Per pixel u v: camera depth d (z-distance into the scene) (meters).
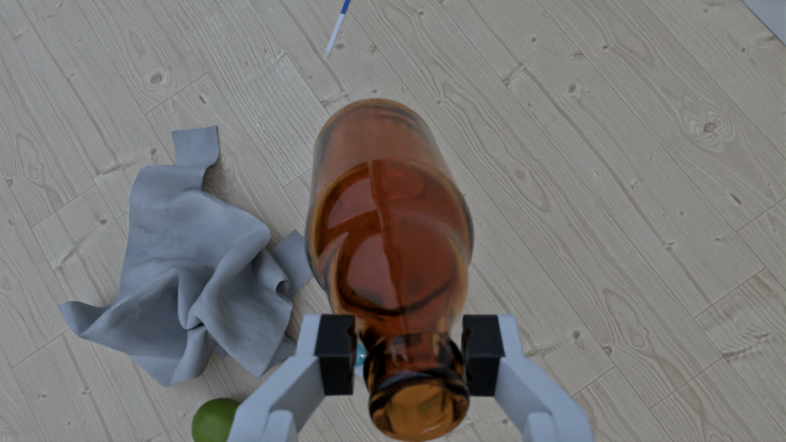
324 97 0.617
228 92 0.630
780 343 0.521
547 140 0.582
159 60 0.647
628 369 0.530
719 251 0.543
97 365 0.584
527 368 0.133
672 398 0.521
